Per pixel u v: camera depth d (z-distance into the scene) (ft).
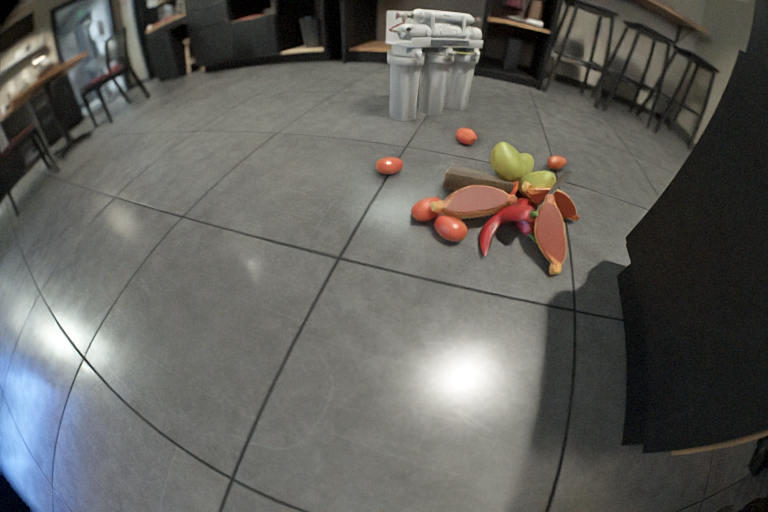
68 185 2.449
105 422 0.814
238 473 0.870
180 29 5.184
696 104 3.739
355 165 2.434
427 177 2.350
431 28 2.210
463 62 2.787
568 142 3.104
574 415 1.130
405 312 1.537
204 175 2.349
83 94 3.373
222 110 3.553
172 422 0.971
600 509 0.708
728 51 1.921
